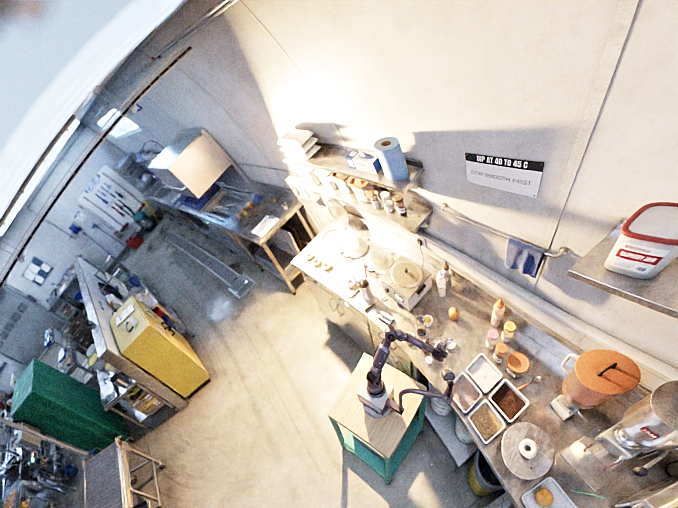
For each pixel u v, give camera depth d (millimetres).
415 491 1140
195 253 4471
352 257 1288
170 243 5281
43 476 5218
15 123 132
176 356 3143
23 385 3900
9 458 5972
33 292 7900
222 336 3448
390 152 385
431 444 1084
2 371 9986
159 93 1734
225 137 1803
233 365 3168
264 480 2408
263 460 2487
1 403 10142
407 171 395
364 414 1271
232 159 2135
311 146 898
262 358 2826
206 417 3300
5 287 7669
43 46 79
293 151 1046
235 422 2919
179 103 1716
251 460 2604
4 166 196
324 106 551
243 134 1524
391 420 1090
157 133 2876
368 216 1046
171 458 3564
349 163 700
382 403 1070
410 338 747
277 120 1005
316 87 468
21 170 351
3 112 118
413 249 795
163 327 3273
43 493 6087
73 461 5556
